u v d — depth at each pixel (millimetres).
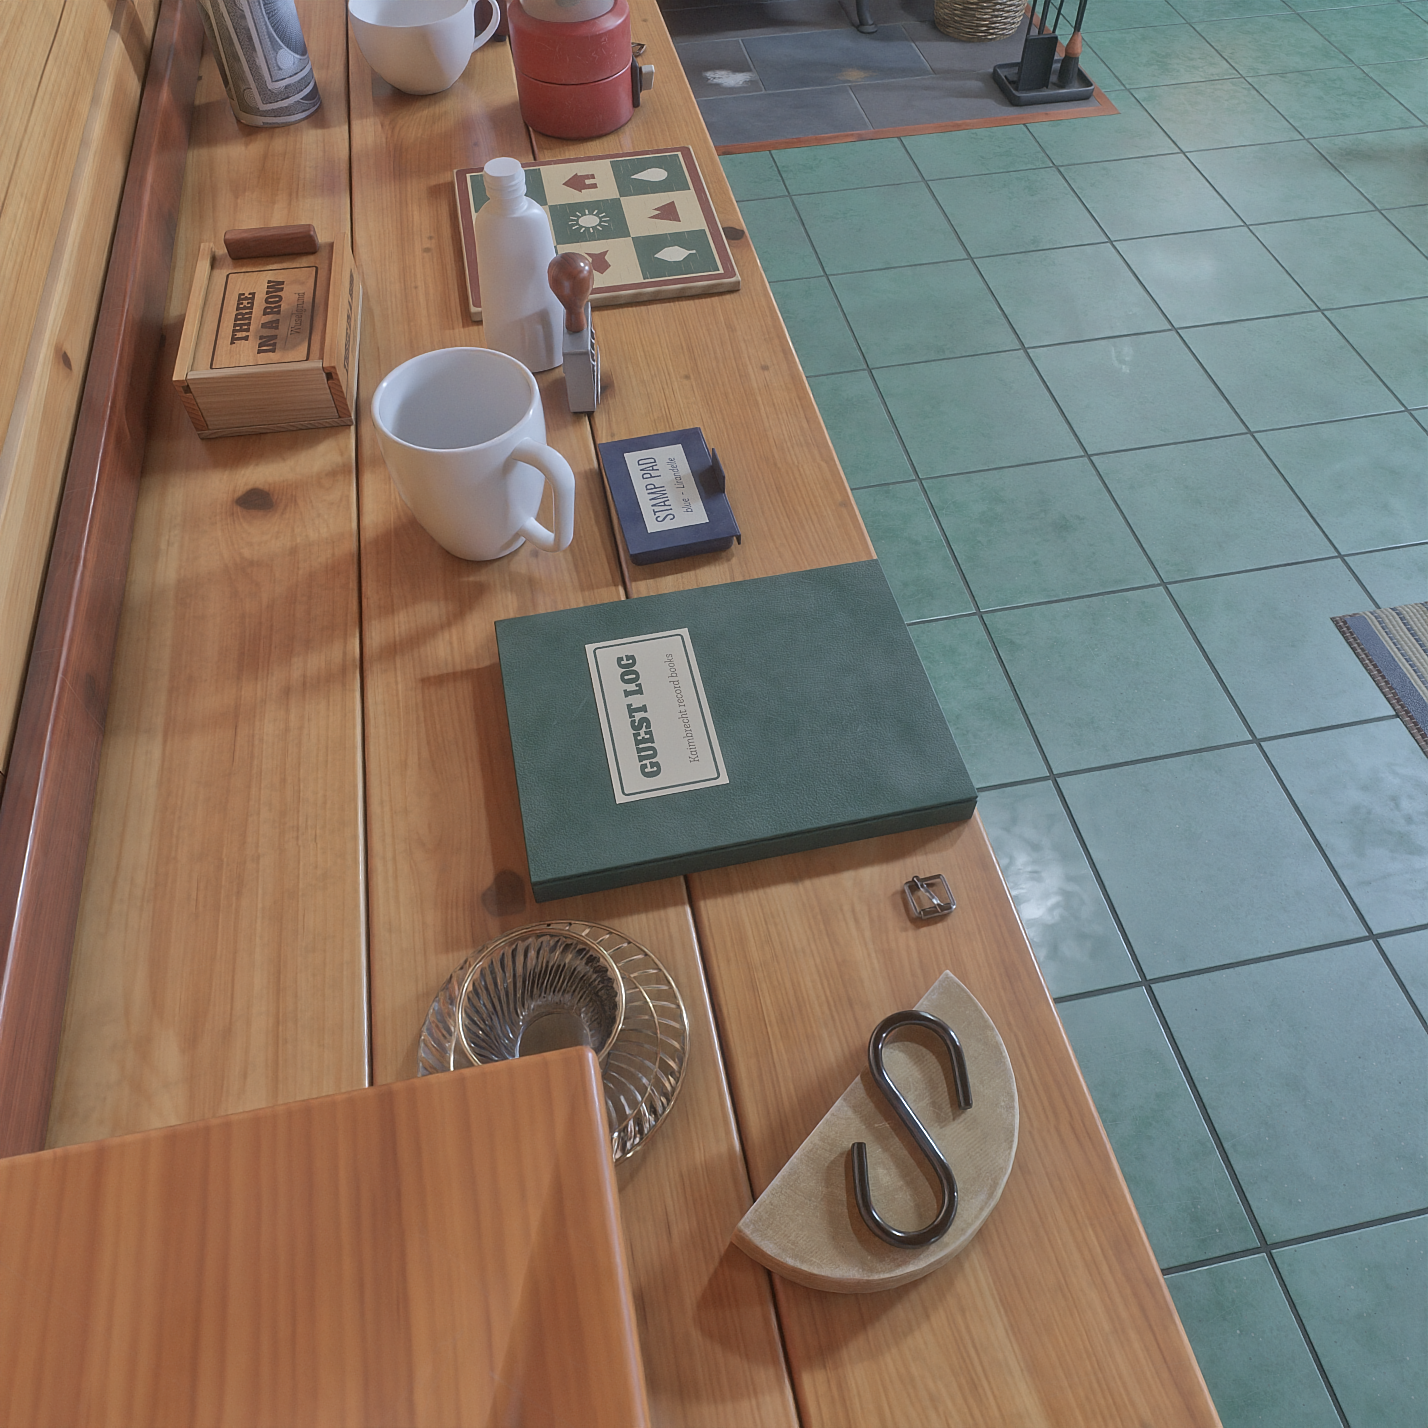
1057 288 2275
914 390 2085
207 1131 216
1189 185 2507
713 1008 500
